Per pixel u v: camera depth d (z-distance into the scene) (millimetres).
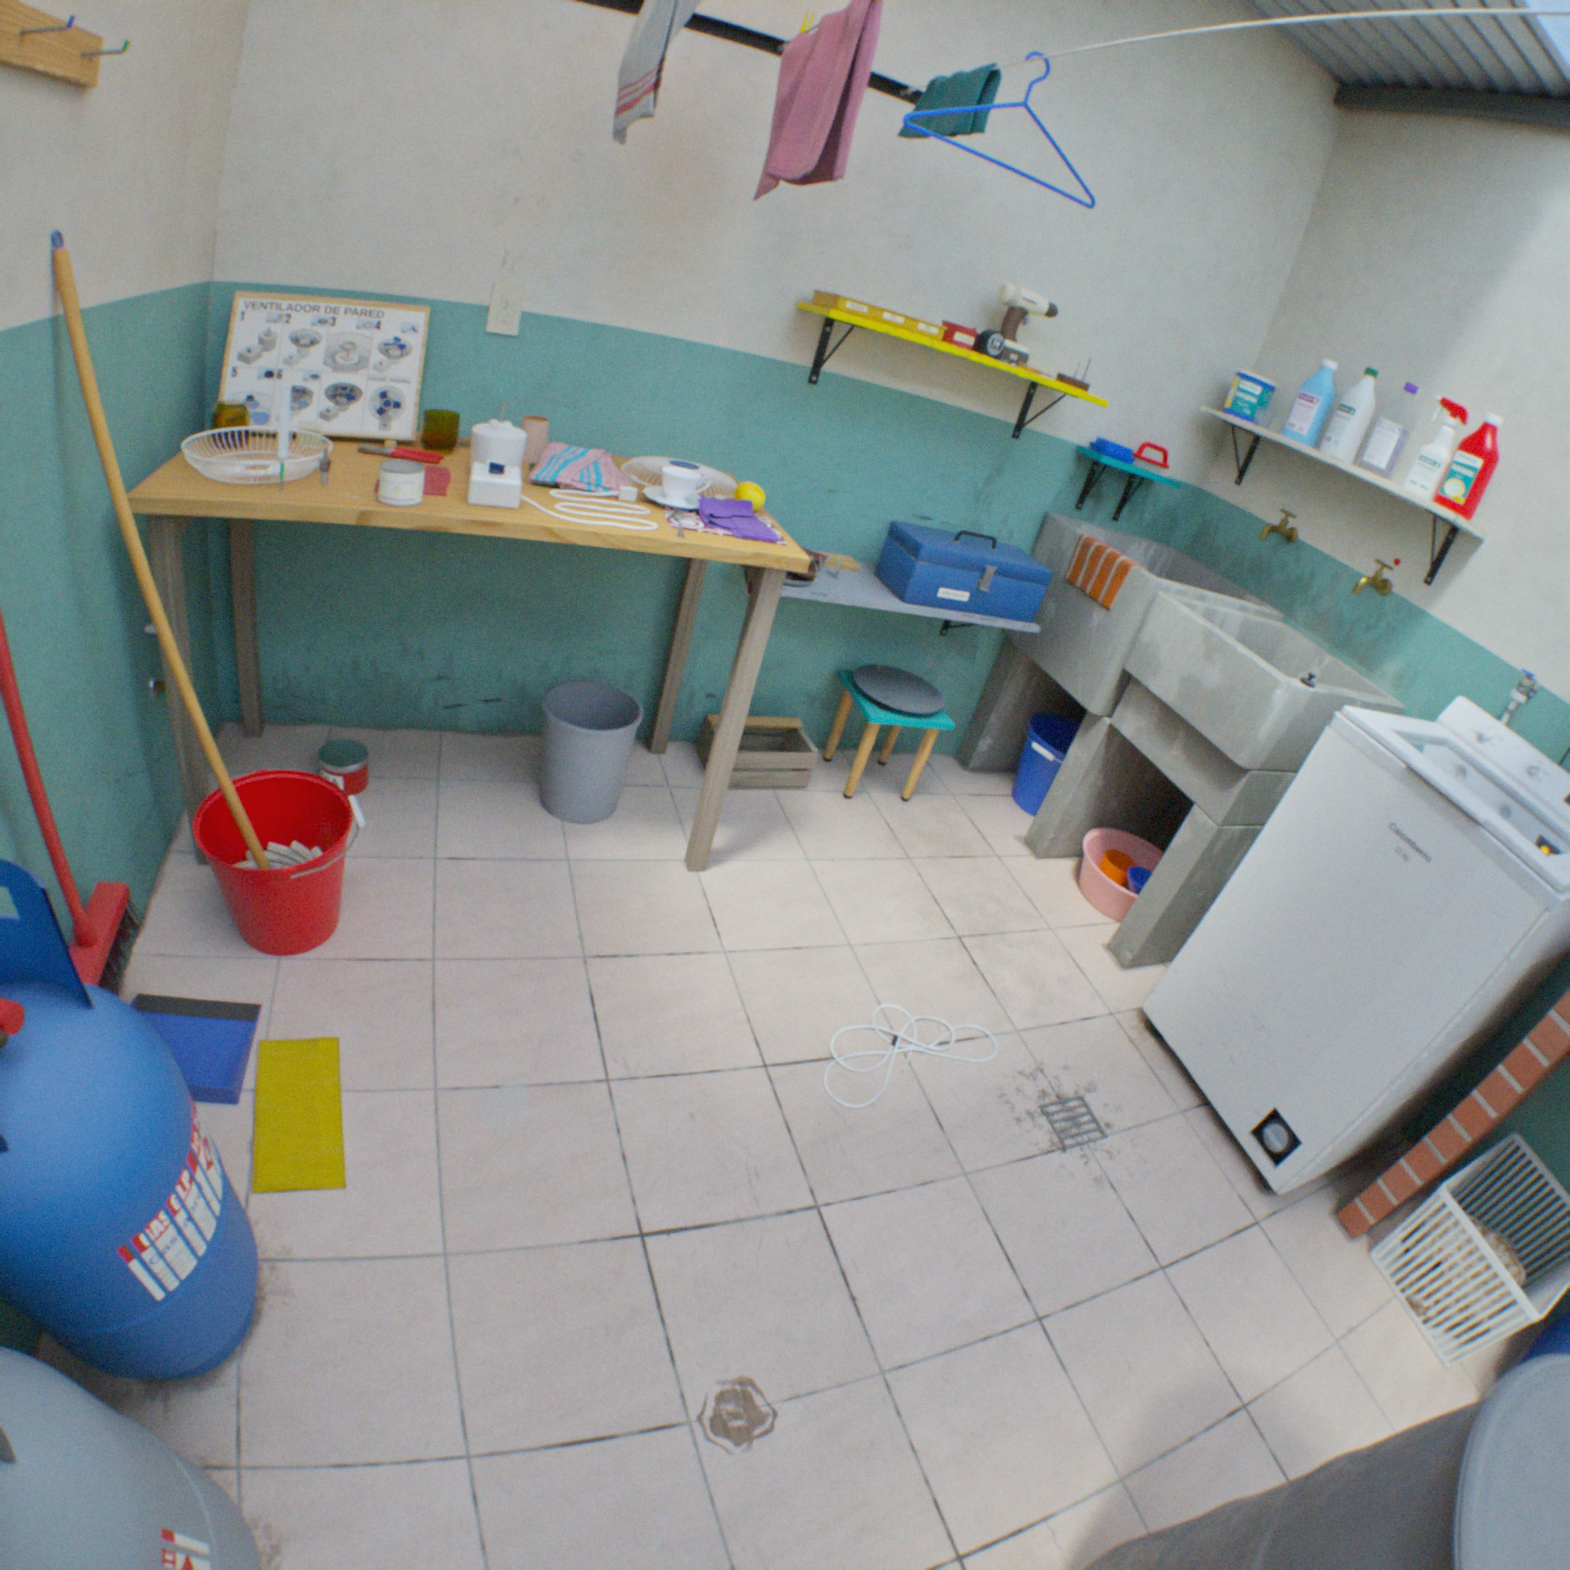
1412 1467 451
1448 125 1442
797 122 1205
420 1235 1032
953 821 2399
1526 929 1027
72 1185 490
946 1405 1005
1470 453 1484
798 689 2401
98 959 940
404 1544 673
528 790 1993
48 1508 283
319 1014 1289
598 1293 1042
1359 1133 1353
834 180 1187
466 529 1259
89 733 1067
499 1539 716
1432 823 1202
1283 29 1525
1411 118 1536
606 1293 1045
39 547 844
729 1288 1102
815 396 1896
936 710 2238
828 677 2409
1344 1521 457
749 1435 915
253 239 1284
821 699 2448
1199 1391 1067
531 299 1563
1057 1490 906
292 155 1214
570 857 1832
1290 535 2099
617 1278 1070
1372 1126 1376
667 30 985
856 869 2081
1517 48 1038
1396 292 1708
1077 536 2160
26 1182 461
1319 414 1885
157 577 1132
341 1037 1267
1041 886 2231
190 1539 402
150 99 803
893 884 2068
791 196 1588
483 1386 879
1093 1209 1364
